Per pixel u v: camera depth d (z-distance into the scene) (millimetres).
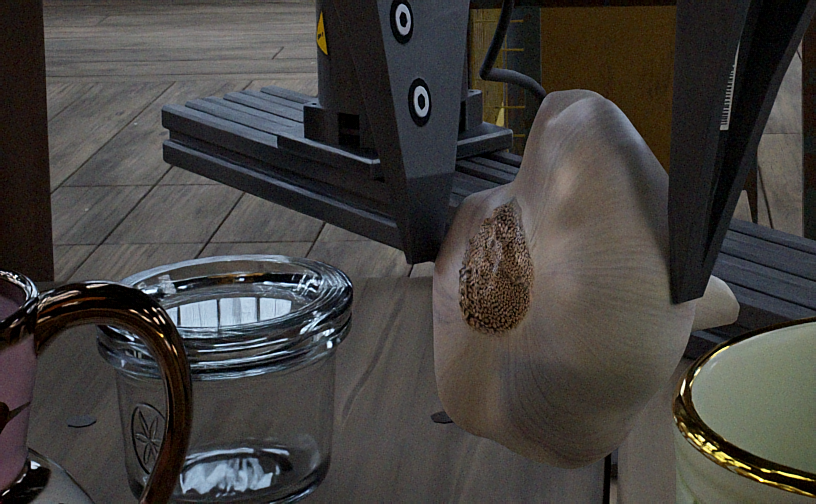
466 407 425
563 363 397
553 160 402
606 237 394
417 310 665
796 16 403
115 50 6642
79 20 7229
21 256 721
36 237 726
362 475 530
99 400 589
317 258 4254
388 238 735
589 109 406
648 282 392
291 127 822
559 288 396
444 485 523
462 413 427
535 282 402
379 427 563
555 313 397
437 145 440
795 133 5287
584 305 392
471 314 413
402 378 602
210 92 5948
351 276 4123
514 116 4489
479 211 428
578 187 397
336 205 761
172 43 6748
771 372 343
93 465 541
